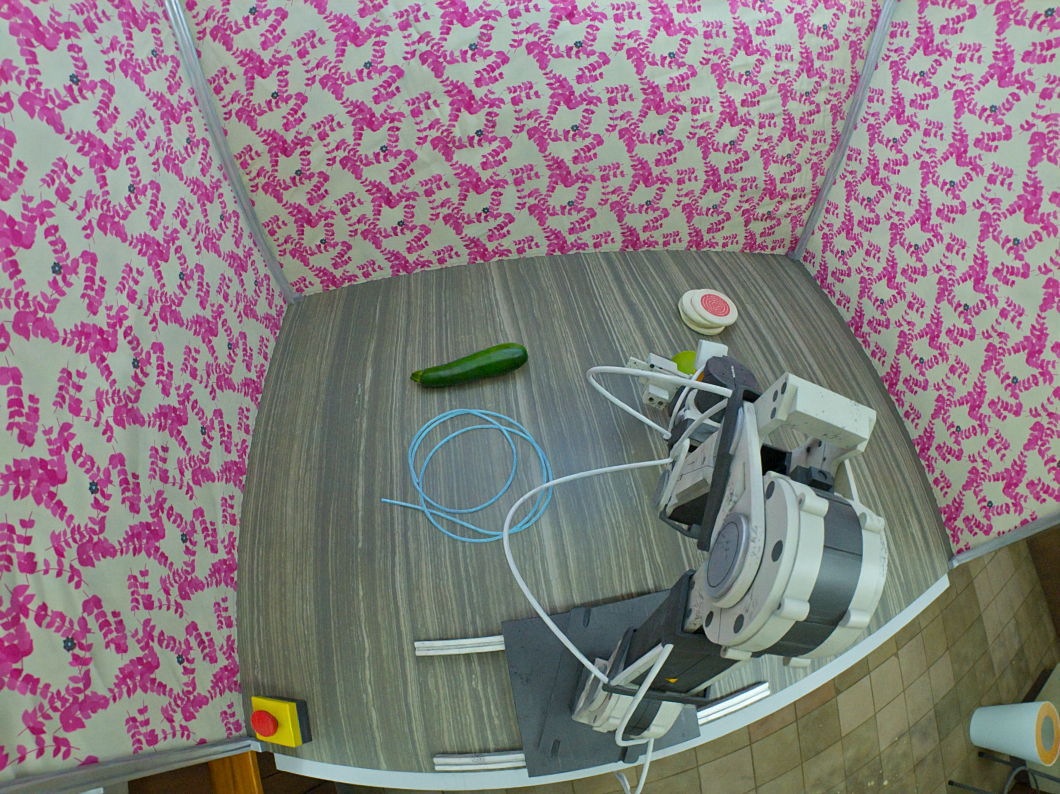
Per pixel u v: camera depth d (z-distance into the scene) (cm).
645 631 24.5
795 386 16.5
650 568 51.3
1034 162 16.8
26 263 13.7
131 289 31.0
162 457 37.1
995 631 73.6
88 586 19.0
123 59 17.1
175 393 41.4
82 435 22.6
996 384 35.0
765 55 44.5
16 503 12.7
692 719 36.8
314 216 66.7
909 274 53.6
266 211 61.8
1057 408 22.0
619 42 45.9
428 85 49.9
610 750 34.7
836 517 12.6
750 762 76.3
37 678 9.3
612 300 79.3
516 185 71.0
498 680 43.3
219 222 51.0
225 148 45.8
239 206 56.8
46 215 14.8
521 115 58.0
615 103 57.0
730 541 15.7
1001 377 33.7
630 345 72.7
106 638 18.8
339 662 43.3
